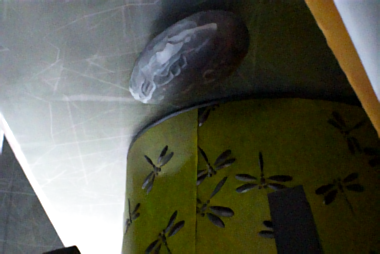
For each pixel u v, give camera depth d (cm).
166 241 16.9
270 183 16.3
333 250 15.7
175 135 17.9
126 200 19.2
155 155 18.2
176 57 14.4
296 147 16.6
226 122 17.2
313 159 16.5
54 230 75.0
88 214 24.6
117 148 20.2
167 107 18.1
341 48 9.1
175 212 17.0
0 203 76.7
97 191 22.8
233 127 17.1
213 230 16.3
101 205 23.8
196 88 15.0
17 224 75.6
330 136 16.8
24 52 16.2
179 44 14.3
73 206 24.0
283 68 16.4
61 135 19.6
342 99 17.3
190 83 14.8
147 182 18.1
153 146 18.4
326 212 16.0
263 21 14.9
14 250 74.4
